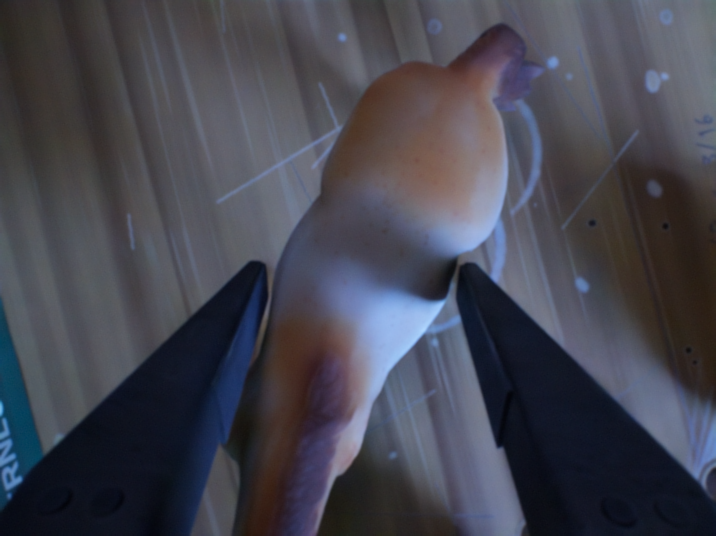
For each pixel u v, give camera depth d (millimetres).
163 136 246
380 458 247
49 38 245
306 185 247
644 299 250
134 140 246
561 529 69
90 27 246
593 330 250
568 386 91
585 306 250
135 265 246
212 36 247
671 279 250
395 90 130
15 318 244
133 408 86
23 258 245
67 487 71
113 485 72
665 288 250
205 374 95
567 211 250
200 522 246
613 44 250
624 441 79
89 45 246
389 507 247
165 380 93
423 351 248
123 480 73
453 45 249
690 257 251
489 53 137
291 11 248
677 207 251
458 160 123
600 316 250
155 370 95
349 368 123
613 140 250
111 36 246
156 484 73
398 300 128
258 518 107
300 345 126
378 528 247
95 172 246
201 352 101
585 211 250
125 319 245
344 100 248
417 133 122
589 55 250
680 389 250
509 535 248
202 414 88
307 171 247
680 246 251
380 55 248
